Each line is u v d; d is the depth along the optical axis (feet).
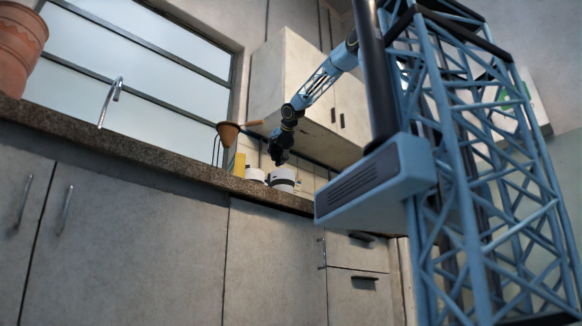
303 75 5.924
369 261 4.463
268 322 3.021
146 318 2.284
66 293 1.967
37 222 1.977
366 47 2.159
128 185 2.521
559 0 5.596
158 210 2.635
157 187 2.754
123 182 2.499
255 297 3.016
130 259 2.350
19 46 2.967
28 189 1.909
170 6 5.758
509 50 6.191
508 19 6.357
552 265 1.713
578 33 5.209
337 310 3.721
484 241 2.015
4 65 2.801
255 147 6.035
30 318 1.763
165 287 2.467
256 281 3.084
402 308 4.539
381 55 2.106
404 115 2.111
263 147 6.180
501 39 6.379
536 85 5.622
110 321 2.102
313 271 3.654
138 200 2.542
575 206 4.646
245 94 6.327
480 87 2.715
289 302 3.275
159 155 2.668
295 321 3.247
